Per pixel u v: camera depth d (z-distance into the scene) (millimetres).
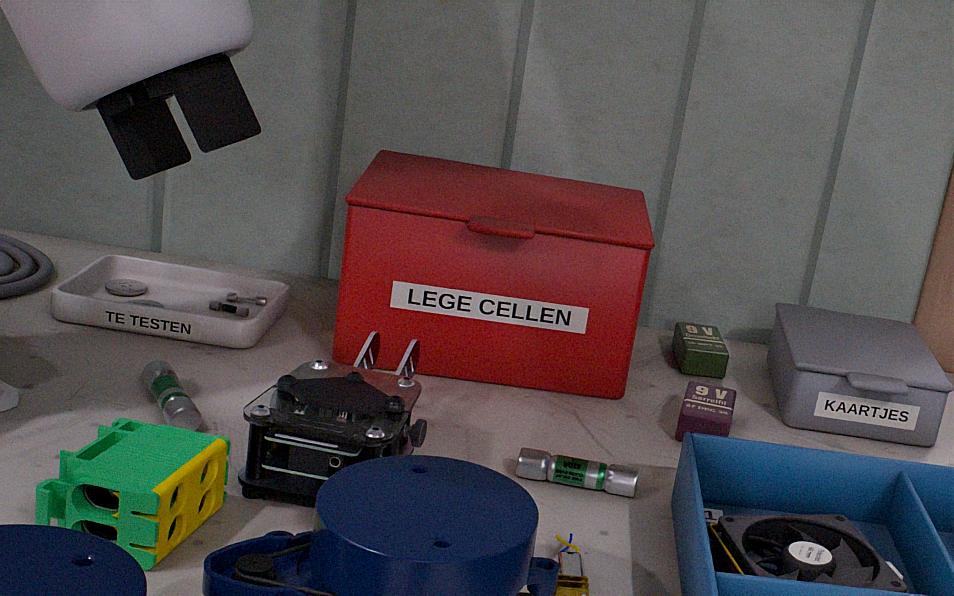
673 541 515
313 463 473
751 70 732
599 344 634
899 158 757
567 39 717
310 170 726
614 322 631
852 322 727
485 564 368
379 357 621
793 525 517
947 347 797
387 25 705
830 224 766
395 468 408
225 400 559
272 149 720
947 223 771
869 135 750
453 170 683
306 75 709
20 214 719
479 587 369
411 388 522
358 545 360
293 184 728
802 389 648
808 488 549
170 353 595
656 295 770
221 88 352
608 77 726
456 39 711
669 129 739
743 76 732
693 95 733
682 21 720
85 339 591
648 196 750
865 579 488
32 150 709
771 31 726
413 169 668
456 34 710
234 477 495
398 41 708
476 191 649
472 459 551
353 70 711
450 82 718
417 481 403
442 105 722
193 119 344
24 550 325
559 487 541
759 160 749
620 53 722
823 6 724
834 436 656
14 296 623
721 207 756
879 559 495
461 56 714
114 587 318
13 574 314
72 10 327
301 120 717
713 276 769
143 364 577
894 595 444
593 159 740
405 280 611
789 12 723
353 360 620
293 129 718
